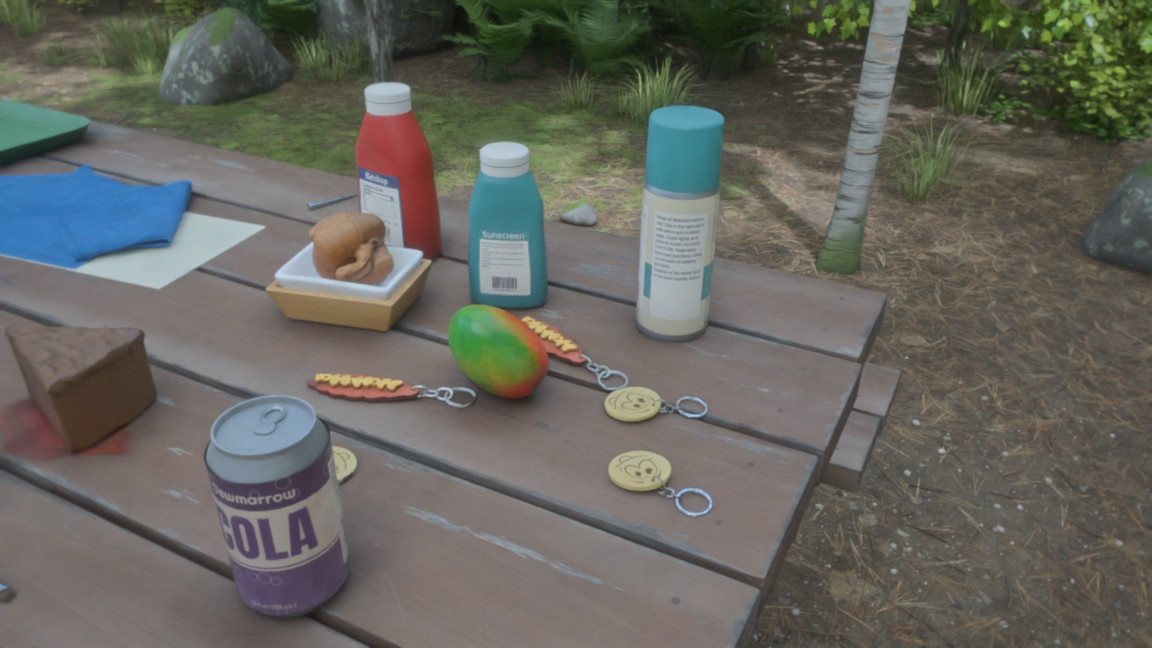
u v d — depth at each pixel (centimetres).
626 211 301.3
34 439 65.8
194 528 57.9
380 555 55.9
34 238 95.4
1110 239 266.5
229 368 74.8
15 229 96.7
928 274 261.6
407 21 476.8
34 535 57.1
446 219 103.5
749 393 72.4
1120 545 163.2
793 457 65.1
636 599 53.0
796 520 61.7
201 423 67.9
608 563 55.6
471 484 62.0
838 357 78.4
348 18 458.2
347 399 70.7
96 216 99.8
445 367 75.3
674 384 73.5
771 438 67.6
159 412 69.1
